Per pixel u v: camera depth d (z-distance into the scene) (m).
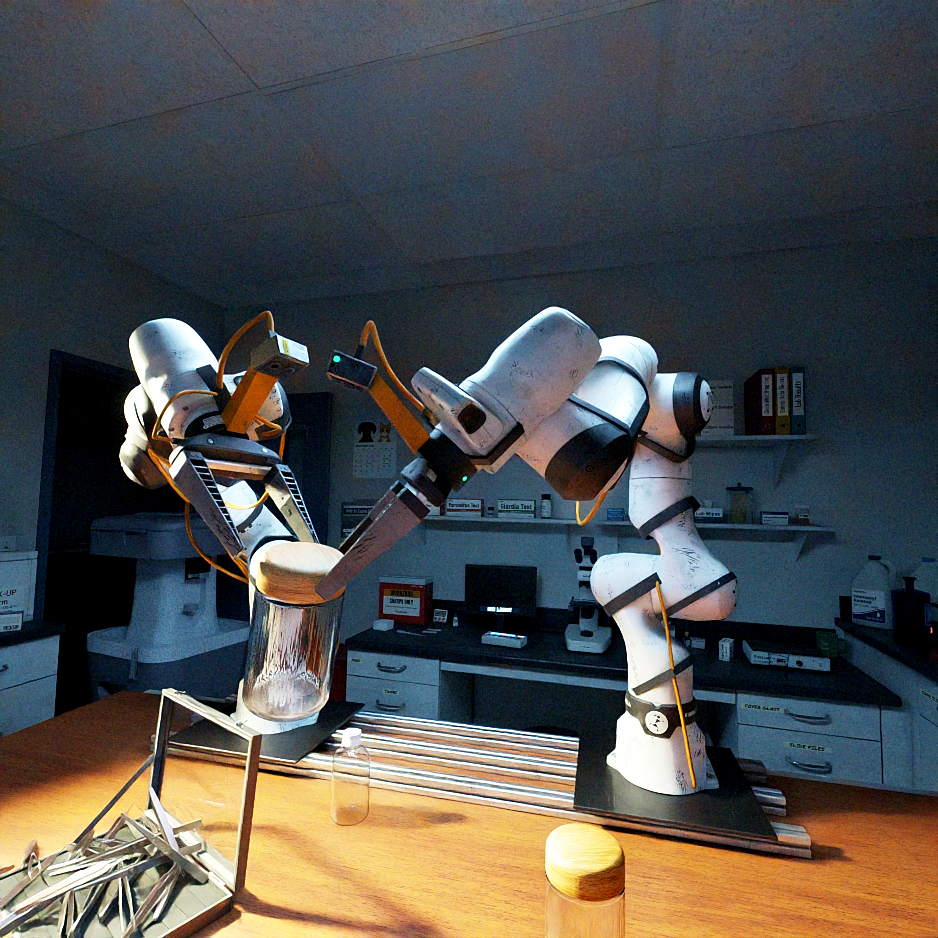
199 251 2.707
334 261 2.789
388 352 3.155
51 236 2.459
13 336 2.306
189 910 0.635
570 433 0.562
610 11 1.348
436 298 3.090
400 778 0.934
